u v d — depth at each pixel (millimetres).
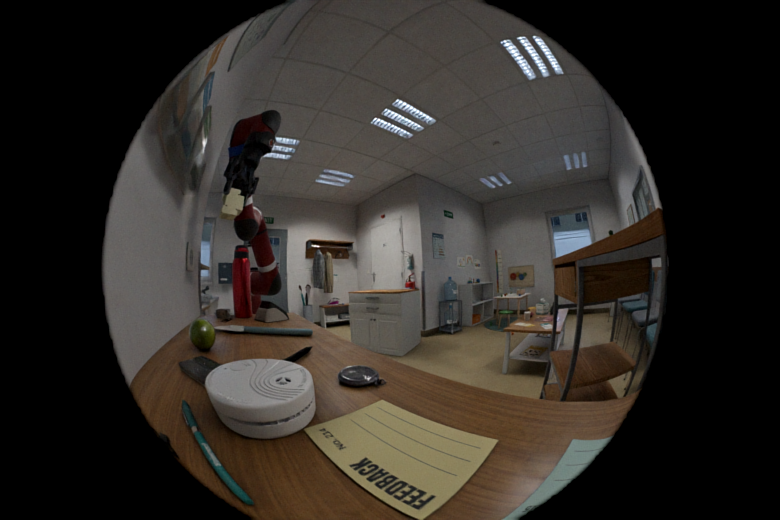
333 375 242
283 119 1735
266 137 462
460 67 1110
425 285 3330
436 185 3734
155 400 57
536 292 3765
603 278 433
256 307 1095
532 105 1329
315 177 3333
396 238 3804
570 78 563
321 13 438
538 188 3485
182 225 357
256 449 83
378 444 111
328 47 881
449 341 2875
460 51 903
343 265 4728
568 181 2811
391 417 148
